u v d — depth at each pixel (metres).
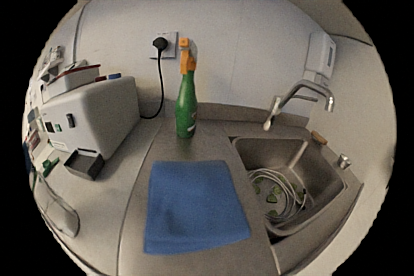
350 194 0.120
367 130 0.139
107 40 0.191
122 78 0.191
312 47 0.241
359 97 0.164
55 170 0.085
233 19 0.227
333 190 0.191
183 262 0.071
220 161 0.203
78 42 0.135
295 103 0.415
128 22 0.180
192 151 0.239
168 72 0.303
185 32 0.241
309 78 0.306
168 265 0.063
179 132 0.264
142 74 0.290
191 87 0.229
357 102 0.180
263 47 0.282
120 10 0.140
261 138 0.325
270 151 0.361
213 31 0.248
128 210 0.110
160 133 0.281
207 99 0.370
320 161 0.276
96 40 0.173
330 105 0.144
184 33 0.242
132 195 0.131
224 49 0.283
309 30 0.220
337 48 0.197
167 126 0.316
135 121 0.272
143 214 0.112
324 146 0.333
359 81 0.144
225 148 0.262
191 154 0.231
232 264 0.072
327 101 0.150
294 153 0.387
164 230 0.097
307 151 0.341
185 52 0.168
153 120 0.338
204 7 0.198
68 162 0.103
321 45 0.198
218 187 0.152
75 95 0.085
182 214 0.119
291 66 0.320
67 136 0.111
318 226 0.092
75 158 0.123
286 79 0.350
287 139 0.347
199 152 0.239
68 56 0.140
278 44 0.273
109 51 0.216
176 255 0.077
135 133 0.265
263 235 0.103
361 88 0.143
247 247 0.090
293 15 0.194
